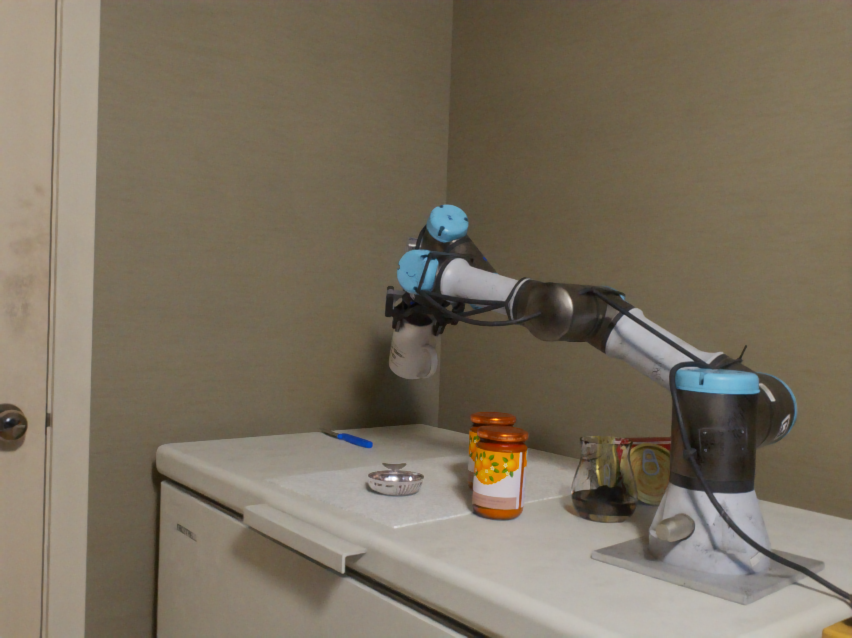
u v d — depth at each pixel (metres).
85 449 1.532
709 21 1.482
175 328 1.644
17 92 1.452
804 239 1.342
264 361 1.766
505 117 1.888
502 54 1.898
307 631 1.128
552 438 1.764
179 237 1.641
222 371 1.708
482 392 1.937
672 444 0.933
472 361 1.966
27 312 1.477
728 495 0.890
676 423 0.924
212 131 1.673
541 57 1.802
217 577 1.351
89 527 1.558
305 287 1.819
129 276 1.584
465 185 1.993
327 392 1.864
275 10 1.747
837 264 1.300
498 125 1.906
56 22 1.488
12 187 1.453
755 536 0.887
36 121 1.473
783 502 1.364
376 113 1.913
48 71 1.481
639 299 1.593
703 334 1.484
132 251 1.586
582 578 0.874
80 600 1.538
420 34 1.980
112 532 1.585
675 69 1.536
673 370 0.933
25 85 1.459
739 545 0.881
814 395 1.326
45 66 1.478
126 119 1.568
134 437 1.603
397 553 0.965
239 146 1.710
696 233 1.498
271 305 1.770
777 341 1.376
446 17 2.026
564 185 1.746
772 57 1.388
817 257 1.325
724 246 1.454
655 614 0.779
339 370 1.881
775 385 1.010
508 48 1.883
